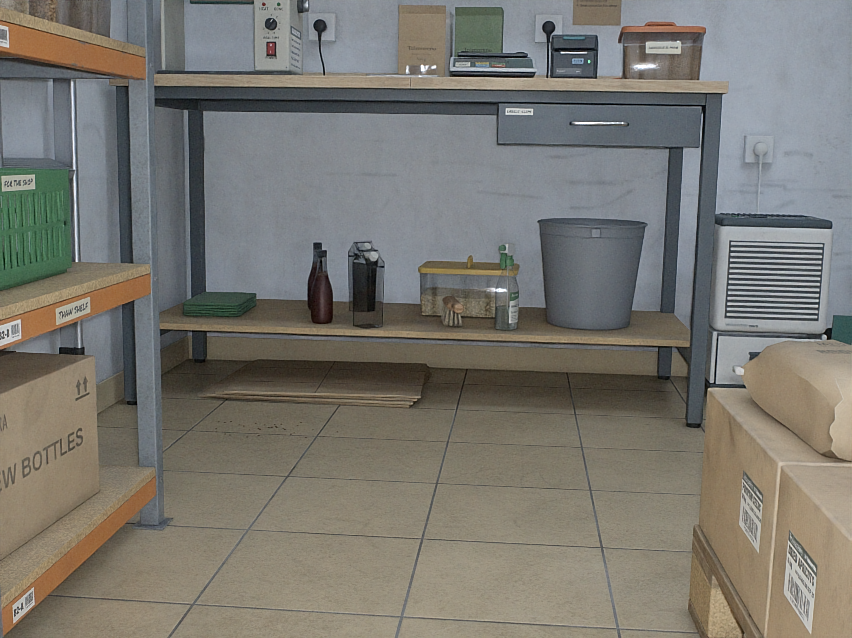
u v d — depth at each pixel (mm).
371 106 3271
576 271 2901
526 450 2497
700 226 2646
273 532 1928
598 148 3292
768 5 3176
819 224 2948
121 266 1809
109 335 2844
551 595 1672
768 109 3225
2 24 1299
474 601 1645
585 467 2368
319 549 1849
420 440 2567
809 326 2990
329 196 3394
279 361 3343
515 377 3318
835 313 3306
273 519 1996
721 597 1467
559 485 2235
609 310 2925
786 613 1127
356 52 3313
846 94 3197
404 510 2061
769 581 1200
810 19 3171
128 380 2852
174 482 2206
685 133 2605
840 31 3169
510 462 2397
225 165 3409
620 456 2460
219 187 3423
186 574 1728
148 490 1883
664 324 3059
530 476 2294
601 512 2069
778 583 1161
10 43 1321
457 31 3076
